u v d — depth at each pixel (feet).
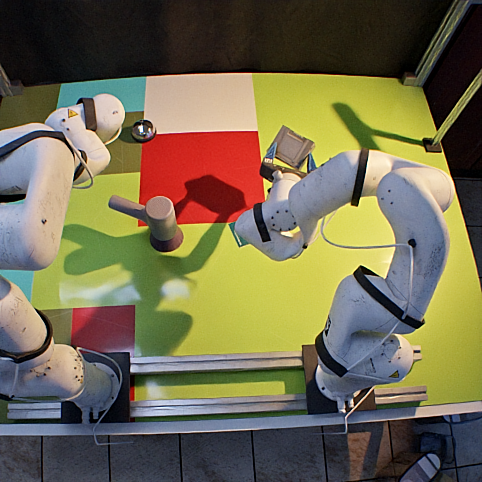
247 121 4.001
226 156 3.872
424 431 5.872
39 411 3.090
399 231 1.793
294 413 3.248
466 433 5.873
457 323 3.483
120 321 3.410
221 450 5.749
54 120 2.106
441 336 3.447
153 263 3.553
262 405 3.130
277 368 3.290
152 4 3.362
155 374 3.302
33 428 3.168
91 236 3.611
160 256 3.572
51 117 2.108
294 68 4.206
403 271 1.891
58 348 2.190
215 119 3.998
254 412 3.195
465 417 5.074
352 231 3.688
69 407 3.064
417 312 1.973
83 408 2.941
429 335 3.446
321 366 2.318
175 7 3.395
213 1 3.376
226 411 3.110
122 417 3.058
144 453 5.708
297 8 3.467
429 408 3.289
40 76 4.051
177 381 3.292
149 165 3.826
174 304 3.459
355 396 3.111
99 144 2.268
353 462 5.740
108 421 3.046
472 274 3.616
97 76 4.106
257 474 5.673
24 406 3.073
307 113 4.056
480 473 5.716
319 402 3.124
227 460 5.715
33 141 1.439
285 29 3.682
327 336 2.208
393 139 4.005
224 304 3.470
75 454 5.671
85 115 2.164
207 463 5.697
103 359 3.169
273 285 3.525
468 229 6.812
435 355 3.400
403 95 4.190
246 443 5.782
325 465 5.729
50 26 3.463
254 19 3.607
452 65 4.527
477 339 3.449
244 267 3.562
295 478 5.668
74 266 3.531
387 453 5.781
